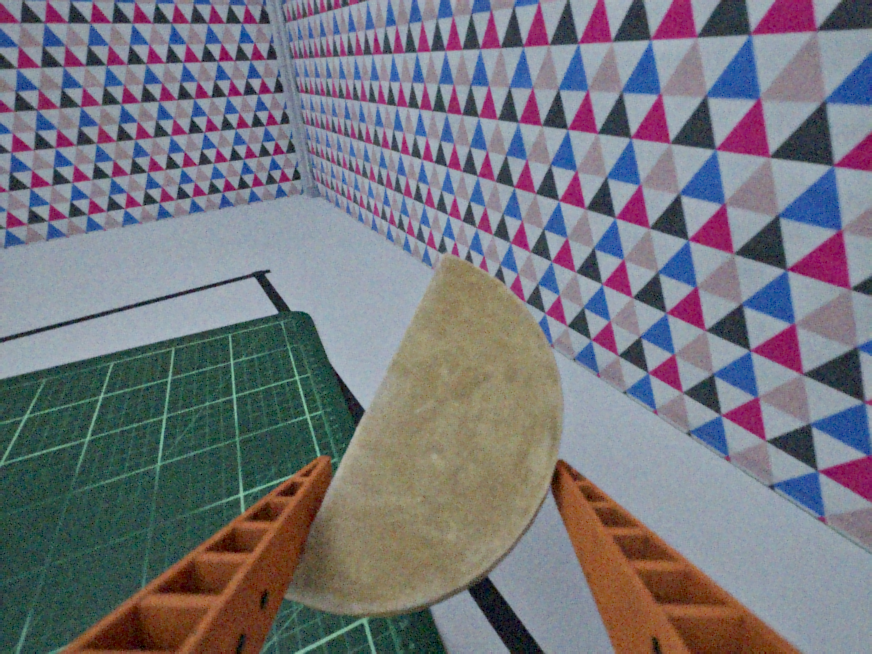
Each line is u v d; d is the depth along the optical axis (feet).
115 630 0.256
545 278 1.204
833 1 0.566
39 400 1.125
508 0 1.012
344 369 1.212
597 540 0.356
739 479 0.863
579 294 1.114
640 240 0.916
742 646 0.263
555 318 1.221
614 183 0.926
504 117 1.143
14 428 1.040
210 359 1.257
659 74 0.779
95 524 0.814
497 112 1.159
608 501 0.406
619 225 0.948
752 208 0.720
